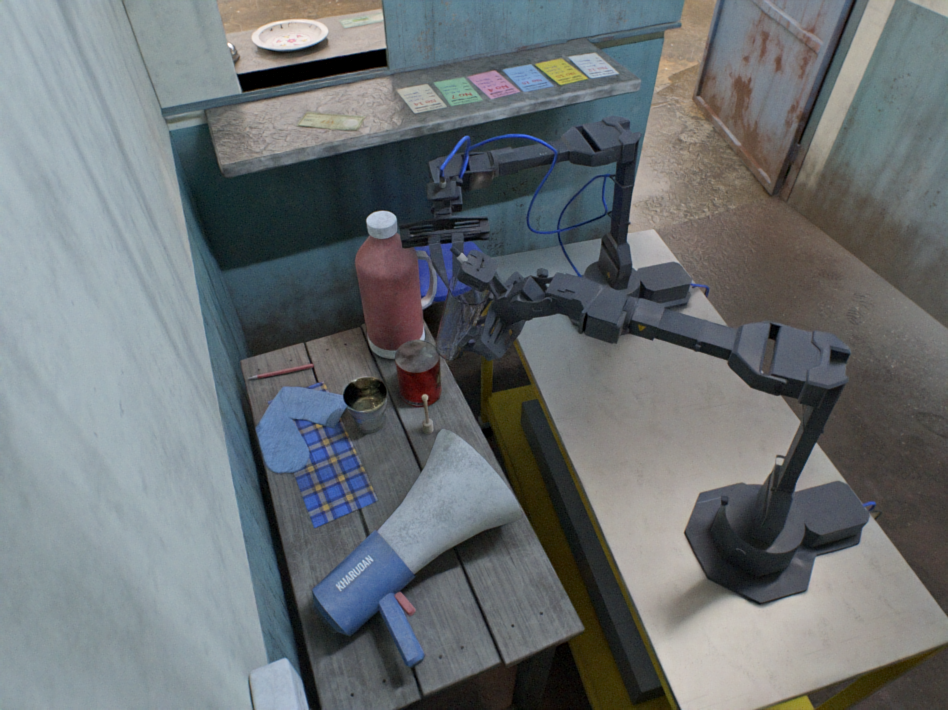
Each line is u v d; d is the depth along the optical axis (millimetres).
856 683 1200
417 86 1682
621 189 1246
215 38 1534
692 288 1527
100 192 644
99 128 737
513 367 2347
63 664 281
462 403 1327
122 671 342
